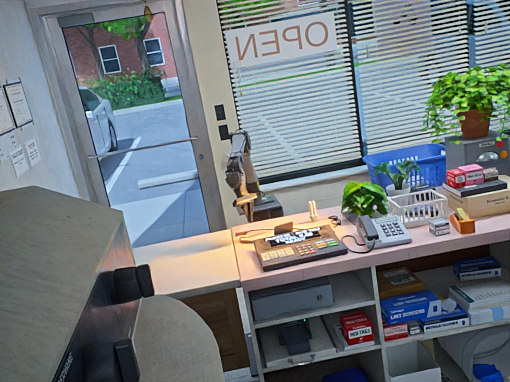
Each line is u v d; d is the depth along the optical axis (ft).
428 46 13.626
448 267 9.231
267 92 13.173
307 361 7.204
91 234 1.622
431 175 13.787
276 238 7.696
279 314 7.175
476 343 7.802
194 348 2.112
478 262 8.781
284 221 8.739
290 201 14.010
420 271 9.256
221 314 8.989
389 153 13.707
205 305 8.915
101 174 13.841
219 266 7.440
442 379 8.155
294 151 13.616
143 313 2.074
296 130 13.417
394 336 7.464
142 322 2.048
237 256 7.671
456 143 7.885
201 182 14.140
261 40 12.556
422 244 7.026
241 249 7.898
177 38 13.144
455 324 7.509
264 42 12.575
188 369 2.104
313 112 13.382
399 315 7.445
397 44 13.170
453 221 7.378
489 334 7.774
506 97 7.724
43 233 1.517
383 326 7.477
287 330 7.667
